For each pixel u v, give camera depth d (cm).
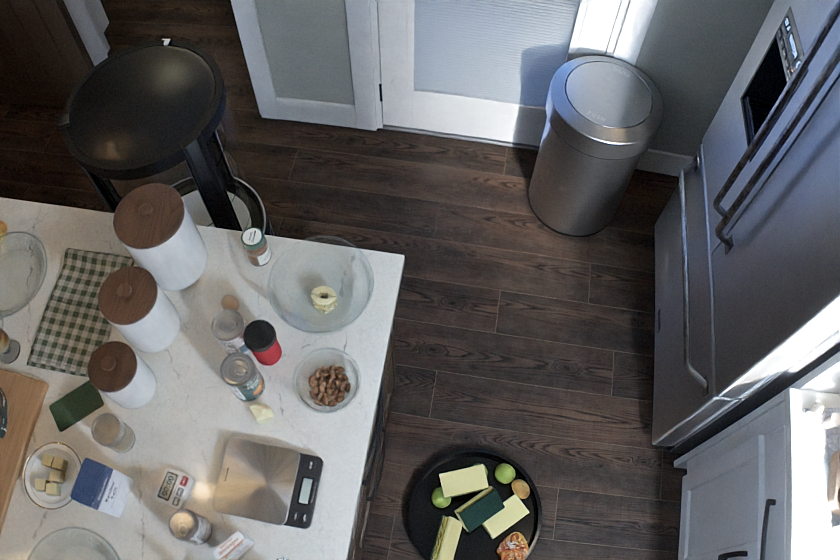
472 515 214.3
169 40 182.7
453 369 247.7
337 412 146.7
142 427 144.0
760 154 165.2
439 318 257.0
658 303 244.2
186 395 147.7
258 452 139.6
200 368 150.8
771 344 145.4
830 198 125.4
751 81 174.9
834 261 121.2
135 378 136.0
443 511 222.9
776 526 144.7
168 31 330.2
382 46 254.4
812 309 128.0
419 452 233.4
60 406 144.6
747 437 176.3
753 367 154.0
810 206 134.2
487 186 285.1
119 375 134.2
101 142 165.0
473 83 267.3
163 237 140.5
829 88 128.8
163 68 177.0
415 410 240.5
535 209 276.1
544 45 243.3
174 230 141.4
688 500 207.4
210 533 131.8
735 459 177.1
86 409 144.5
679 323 216.2
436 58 258.3
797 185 141.7
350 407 147.2
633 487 227.5
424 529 220.0
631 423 238.3
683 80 240.6
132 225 141.7
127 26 333.2
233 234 167.2
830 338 133.7
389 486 227.8
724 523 176.8
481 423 238.4
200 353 152.5
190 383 149.1
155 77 175.4
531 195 276.4
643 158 283.4
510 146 294.7
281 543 133.3
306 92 284.7
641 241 273.7
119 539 132.2
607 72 229.0
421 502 224.3
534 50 245.8
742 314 165.2
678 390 206.3
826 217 126.4
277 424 145.2
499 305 259.8
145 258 143.9
